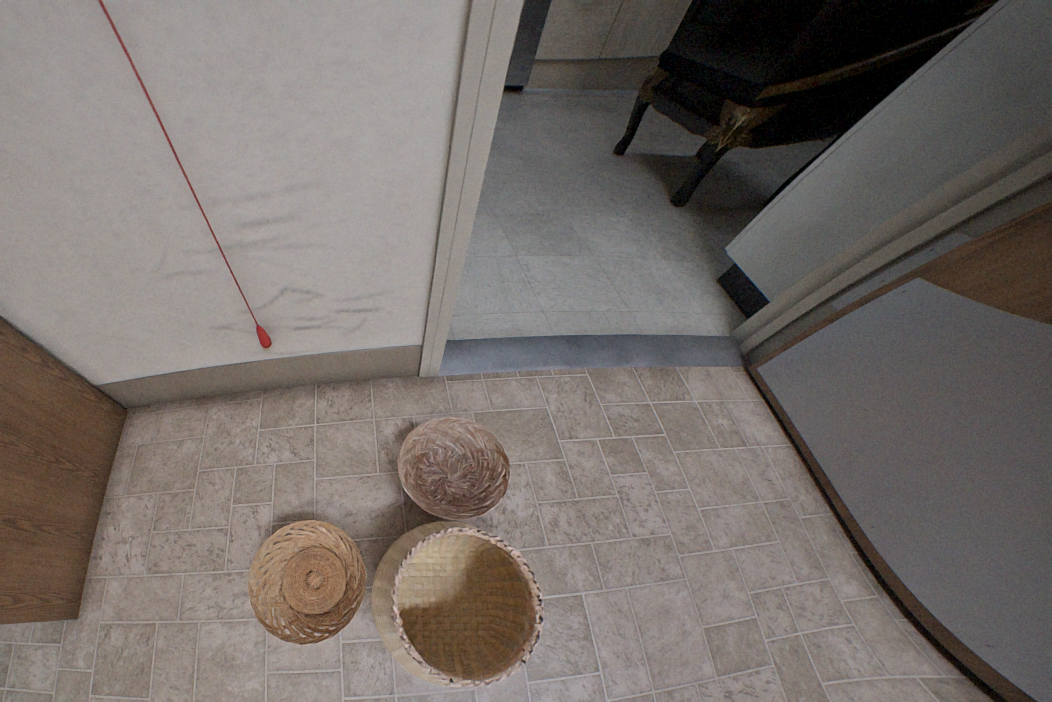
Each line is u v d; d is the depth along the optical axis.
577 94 1.571
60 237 0.344
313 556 0.542
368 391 0.711
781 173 1.127
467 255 0.891
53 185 0.289
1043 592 0.386
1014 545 0.393
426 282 0.488
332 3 0.201
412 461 0.585
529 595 0.358
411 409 0.687
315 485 0.630
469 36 0.217
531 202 1.012
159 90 0.236
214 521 0.611
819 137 0.818
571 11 1.287
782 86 0.714
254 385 0.708
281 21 0.207
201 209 0.333
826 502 0.558
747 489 0.580
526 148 1.214
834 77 0.719
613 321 0.769
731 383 0.683
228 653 0.520
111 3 0.195
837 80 0.726
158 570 0.579
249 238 0.395
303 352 0.625
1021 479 0.385
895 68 0.739
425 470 0.607
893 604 0.477
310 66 0.235
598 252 0.888
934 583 0.439
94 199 0.312
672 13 1.316
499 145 1.229
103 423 0.652
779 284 0.673
